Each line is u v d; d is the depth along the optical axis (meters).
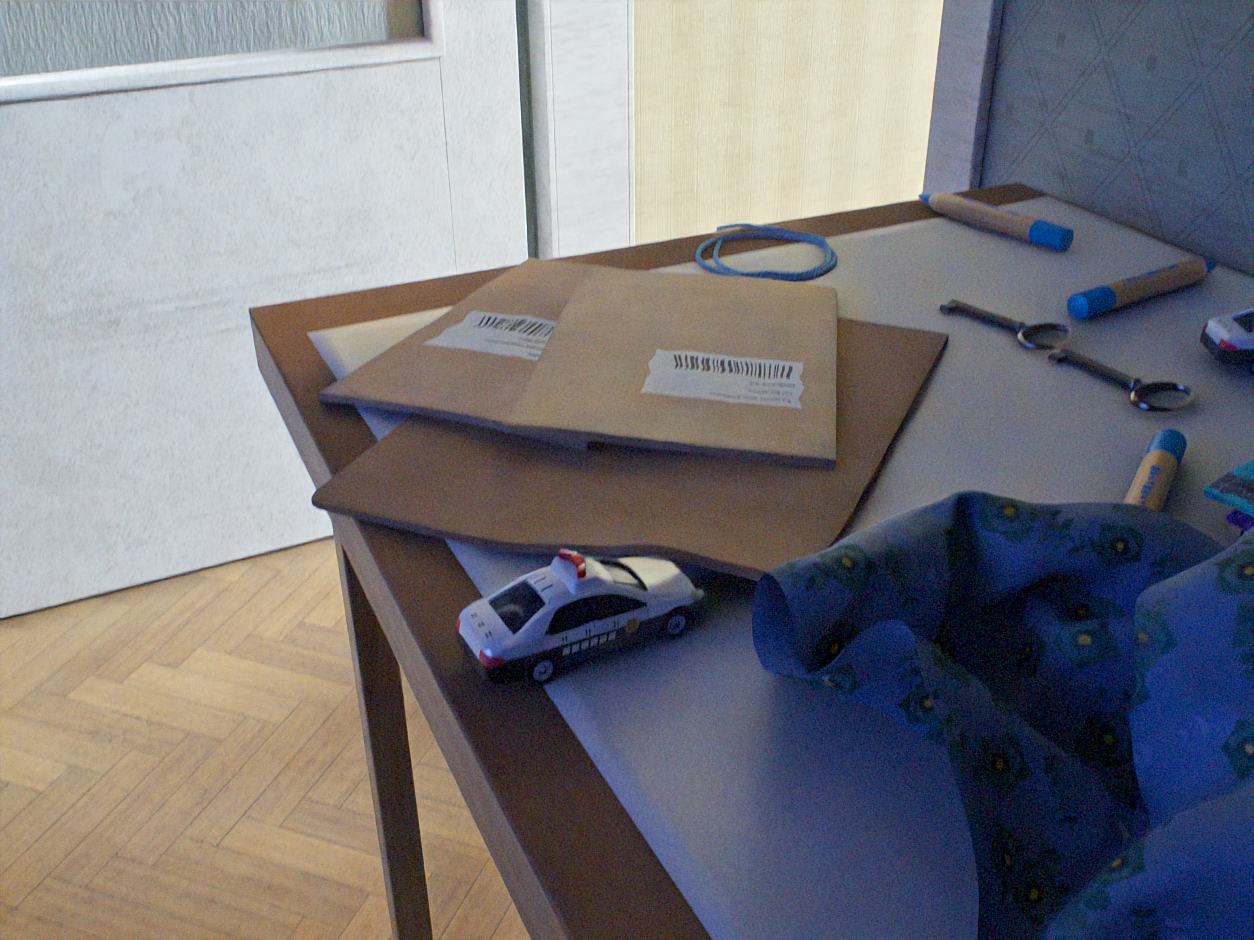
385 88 1.718
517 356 0.644
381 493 0.537
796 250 0.806
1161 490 0.517
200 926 1.336
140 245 1.664
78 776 1.534
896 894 0.351
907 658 0.369
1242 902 0.311
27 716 1.631
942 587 0.384
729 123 2.124
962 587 0.404
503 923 1.336
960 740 0.344
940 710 0.345
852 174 2.276
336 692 1.668
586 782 0.391
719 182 2.168
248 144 1.670
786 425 0.576
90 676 1.701
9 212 1.576
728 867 0.360
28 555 1.783
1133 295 0.712
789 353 0.644
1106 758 0.391
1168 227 0.864
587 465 0.555
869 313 0.715
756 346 0.650
